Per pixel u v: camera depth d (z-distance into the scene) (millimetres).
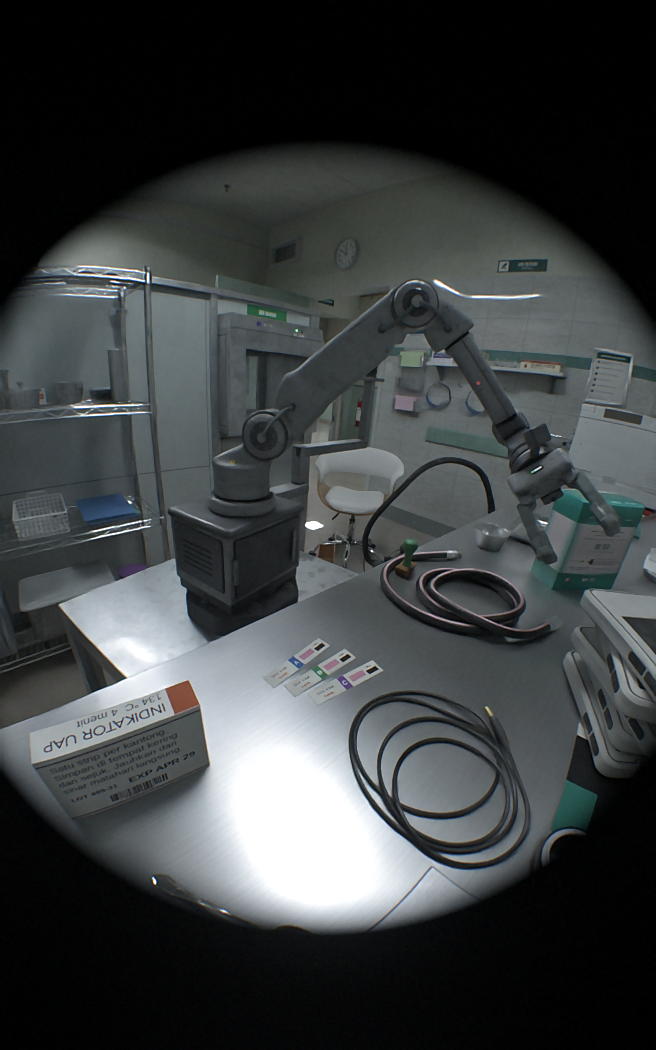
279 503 672
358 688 395
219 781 283
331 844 243
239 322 1559
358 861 232
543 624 502
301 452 773
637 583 683
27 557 1385
